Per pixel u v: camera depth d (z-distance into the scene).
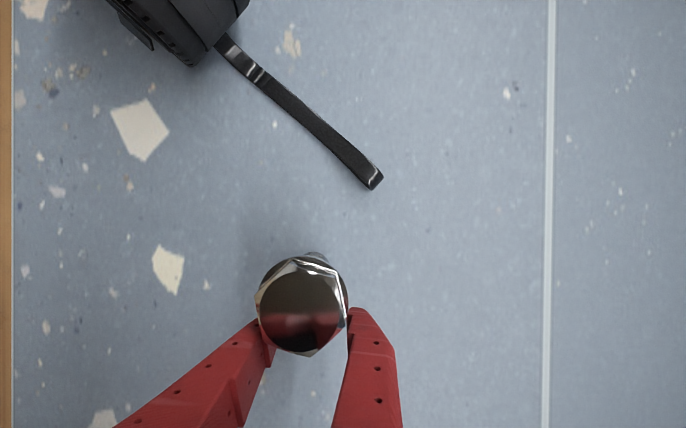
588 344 0.152
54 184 0.161
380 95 0.154
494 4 0.152
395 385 0.082
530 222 0.152
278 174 0.156
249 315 0.158
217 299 0.158
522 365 0.153
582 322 0.152
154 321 0.159
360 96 0.155
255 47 0.156
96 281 0.160
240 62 0.152
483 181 0.153
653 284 0.150
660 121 0.149
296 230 0.156
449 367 0.154
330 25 0.155
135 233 0.159
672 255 0.150
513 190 0.152
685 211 0.149
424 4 0.153
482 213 0.153
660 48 0.149
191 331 0.159
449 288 0.154
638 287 0.150
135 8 0.099
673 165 0.149
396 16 0.154
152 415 0.076
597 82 0.150
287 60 0.156
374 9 0.154
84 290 0.161
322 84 0.155
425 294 0.154
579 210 0.151
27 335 0.162
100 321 0.161
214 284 0.158
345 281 0.156
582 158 0.151
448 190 0.153
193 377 0.087
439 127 0.153
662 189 0.150
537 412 0.153
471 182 0.153
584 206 0.151
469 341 0.154
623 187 0.150
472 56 0.152
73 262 0.161
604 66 0.150
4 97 0.164
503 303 0.153
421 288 0.154
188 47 0.119
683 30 0.149
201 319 0.159
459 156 0.153
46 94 0.160
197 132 0.158
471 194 0.153
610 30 0.150
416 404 0.155
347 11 0.154
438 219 0.154
